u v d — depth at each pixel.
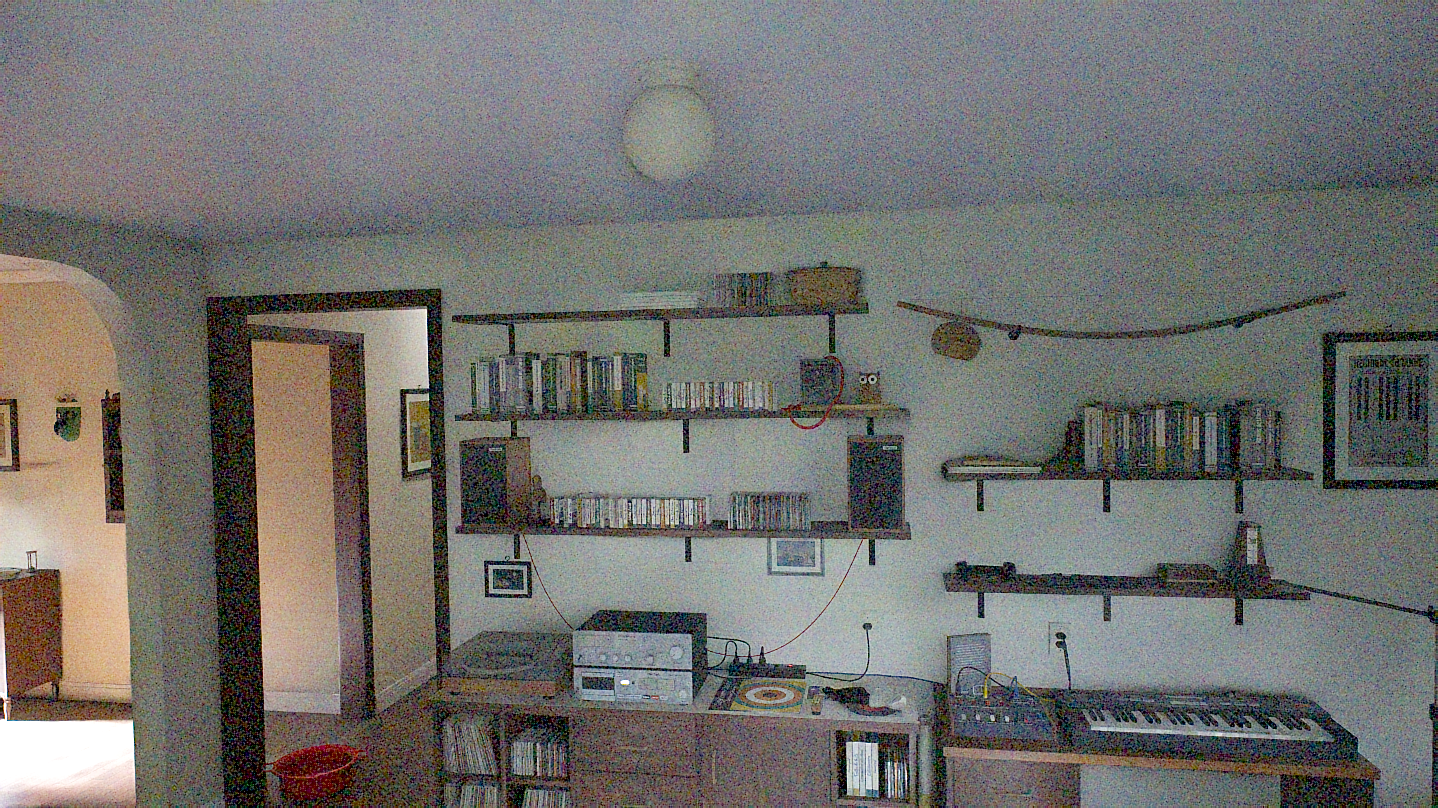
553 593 3.712
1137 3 1.532
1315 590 2.838
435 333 3.749
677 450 3.600
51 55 1.684
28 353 5.514
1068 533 3.353
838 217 3.459
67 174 2.621
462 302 3.736
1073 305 3.323
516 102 2.017
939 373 3.414
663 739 3.173
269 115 2.082
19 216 3.089
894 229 3.424
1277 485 3.224
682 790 3.167
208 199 3.007
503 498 3.460
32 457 5.535
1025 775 2.827
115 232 3.476
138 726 3.710
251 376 4.196
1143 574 3.313
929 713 3.464
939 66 1.829
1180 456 3.086
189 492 3.832
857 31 1.635
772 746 3.106
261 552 5.285
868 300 3.450
